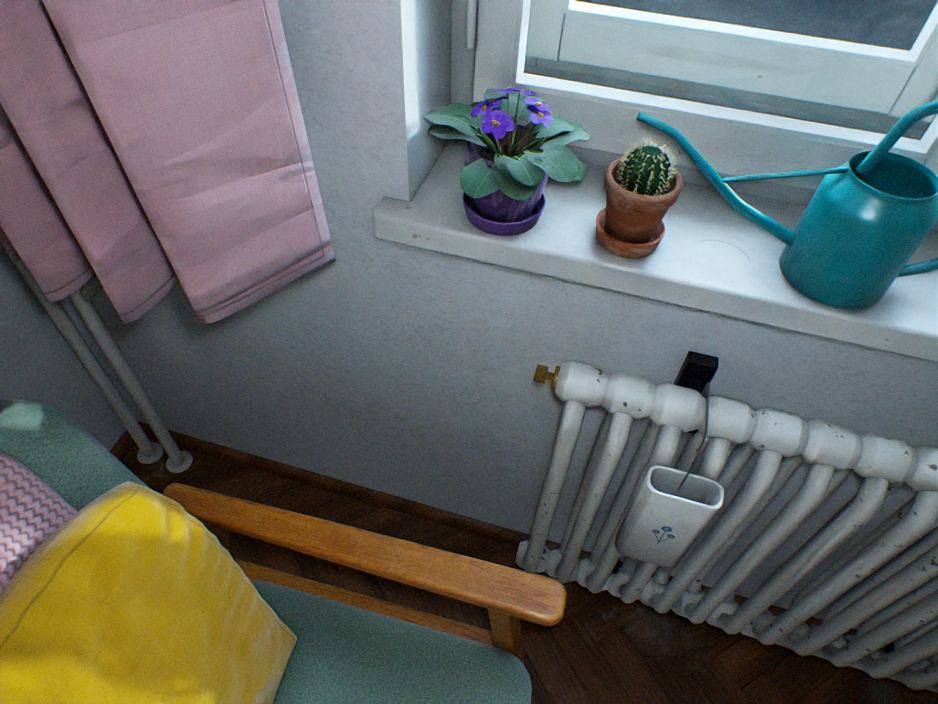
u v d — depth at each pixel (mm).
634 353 873
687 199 809
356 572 1339
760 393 860
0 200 509
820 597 906
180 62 430
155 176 465
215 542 732
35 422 657
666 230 765
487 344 948
